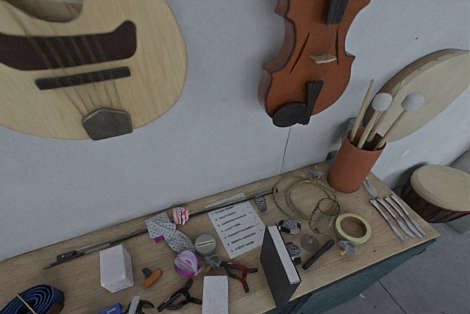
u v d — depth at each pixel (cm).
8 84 31.8
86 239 78.8
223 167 81.6
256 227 81.2
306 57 48.1
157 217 82.8
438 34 73.9
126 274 65.5
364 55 68.9
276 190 90.4
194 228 81.2
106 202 73.5
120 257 67.6
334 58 47.1
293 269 51.7
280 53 49.0
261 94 52.9
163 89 38.7
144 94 38.1
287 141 84.2
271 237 56.1
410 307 142.5
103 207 74.6
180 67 37.5
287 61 47.4
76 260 74.3
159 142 64.6
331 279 70.3
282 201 88.3
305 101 56.5
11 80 31.7
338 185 89.2
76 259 74.5
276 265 56.6
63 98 34.5
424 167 138.0
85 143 57.2
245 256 74.8
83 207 71.5
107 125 38.1
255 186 93.0
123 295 67.7
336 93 58.2
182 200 86.4
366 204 87.5
